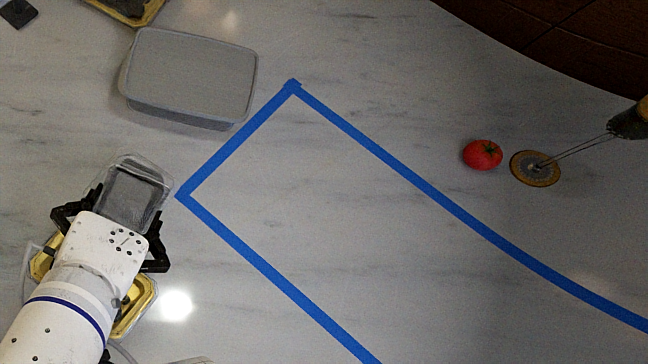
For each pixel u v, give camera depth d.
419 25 1.172
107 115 1.096
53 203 1.031
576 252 1.000
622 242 1.007
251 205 1.030
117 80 1.124
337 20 1.176
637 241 1.008
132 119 1.093
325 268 0.988
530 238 1.008
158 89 1.032
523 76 1.127
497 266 0.990
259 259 0.994
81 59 1.142
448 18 1.178
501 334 0.949
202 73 1.043
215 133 1.082
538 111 1.099
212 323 0.954
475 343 0.943
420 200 1.034
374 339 0.945
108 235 0.690
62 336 0.548
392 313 0.961
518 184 1.045
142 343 0.942
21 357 0.528
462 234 1.011
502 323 0.955
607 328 0.956
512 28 1.279
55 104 1.105
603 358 0.939
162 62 1.052
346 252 0.999
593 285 0.980
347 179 1.048
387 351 0.938
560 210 1.027
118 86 1.041
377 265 0.990
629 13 1.167
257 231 1.012
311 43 1.155
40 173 1.052
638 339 0.951
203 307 0.964
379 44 1.155
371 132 1.083
